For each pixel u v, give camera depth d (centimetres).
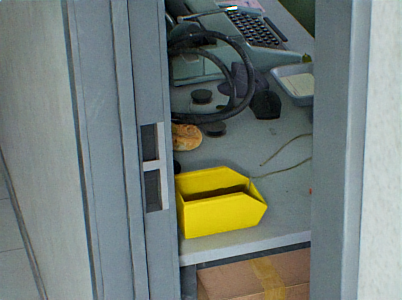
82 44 164.2
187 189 211.9
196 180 211.5
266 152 232.0
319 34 65.2
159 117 174.7
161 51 169.0
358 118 63.5
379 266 66.1
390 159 61.6
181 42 258.4
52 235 256.9
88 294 210.3
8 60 282.9
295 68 260.6
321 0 63.9
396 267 63.6
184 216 202.6
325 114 66.7
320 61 65.9
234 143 235.4
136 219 181.5
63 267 246.2
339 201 67.2
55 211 240.4
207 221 204.8
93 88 168.5
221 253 203.6
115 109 171.5
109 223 181.7
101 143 173.7
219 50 255.1
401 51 57.6
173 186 182.1
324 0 63.5
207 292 243.8
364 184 65.9
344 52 62.0
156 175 182.8
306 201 215.8
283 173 224.8
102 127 172.3
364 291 69.2
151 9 164.9
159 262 189.0
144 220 183.6
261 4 299.2
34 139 255.7
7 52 281.4
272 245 206.4
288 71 260.3
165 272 190.4
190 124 238.4
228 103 246.8
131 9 163.9
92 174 176.0
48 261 279.6
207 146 234.4
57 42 186.1
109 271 186.6
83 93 168.5
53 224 249.9
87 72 166.8
